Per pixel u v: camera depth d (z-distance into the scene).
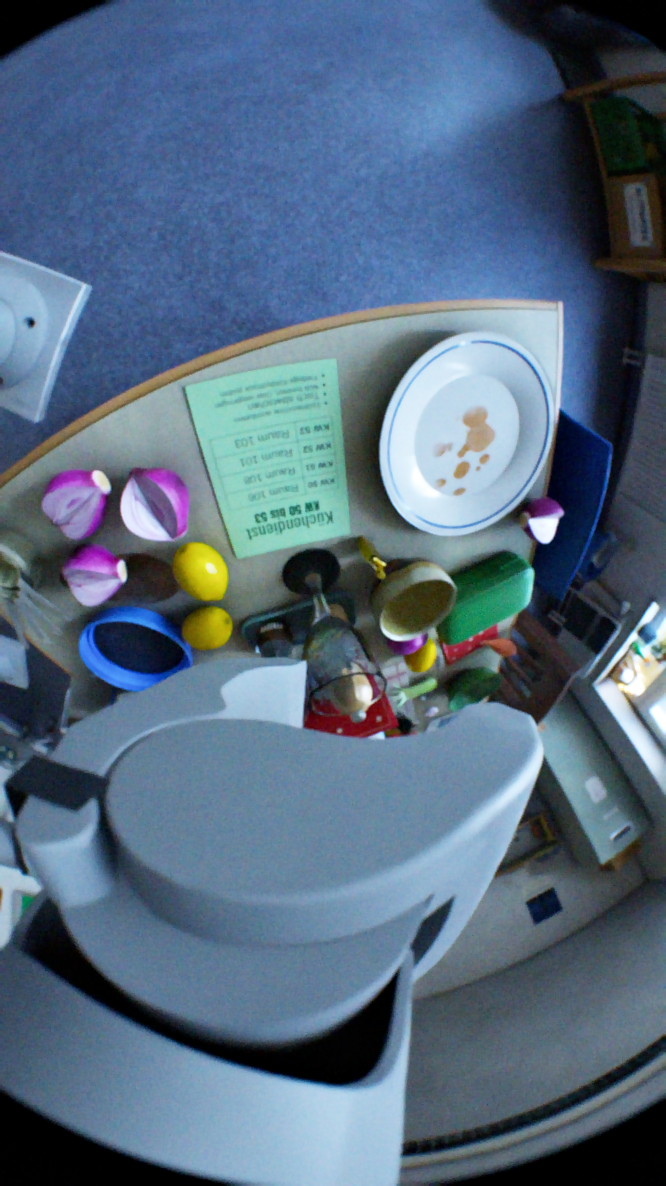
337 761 0.051
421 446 0.343
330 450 0.326
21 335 0.139
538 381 0.297
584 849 1.564
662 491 1.066
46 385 0.187
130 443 0.263
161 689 0.068
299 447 0.315
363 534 0.410
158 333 0.678
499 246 0.664
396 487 0.352
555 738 2.203
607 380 1.064
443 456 0.358
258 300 0.698
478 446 0.358
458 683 0.711
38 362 0.171
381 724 0.436
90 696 0.415
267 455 0.312
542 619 2.317
